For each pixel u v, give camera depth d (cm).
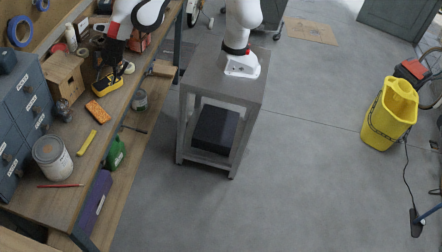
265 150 213.8
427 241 181.0
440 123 222.9
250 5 115.4
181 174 192.6
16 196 82.4
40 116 92.7
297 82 265.1
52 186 86.7
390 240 179.7
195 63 148.0
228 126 190.1
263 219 180.8
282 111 240.0
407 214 194.1
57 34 122.8
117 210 150.9
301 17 342.1
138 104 188.0
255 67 145.3
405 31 350.6
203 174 195.0
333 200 195.3
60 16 117.2
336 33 333.0
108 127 104.9
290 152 215.8
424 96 288.5
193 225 172.5
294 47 299.0
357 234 180.8
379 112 207.1
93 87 111.9
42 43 109.3
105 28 94.0
